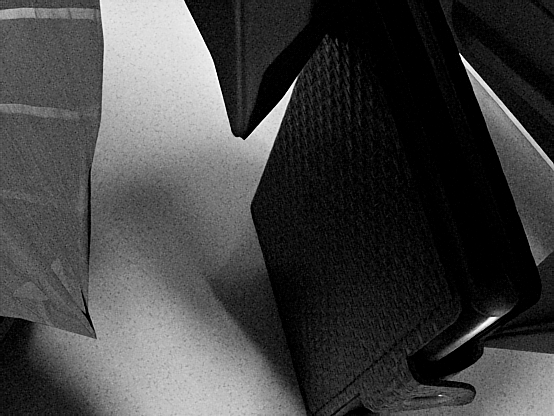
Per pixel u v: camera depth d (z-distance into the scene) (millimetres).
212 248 226
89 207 55
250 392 219
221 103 235
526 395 227
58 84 53
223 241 227
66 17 52
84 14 52
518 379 228
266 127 235
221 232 227
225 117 234
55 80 53
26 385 214
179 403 217
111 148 229
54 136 54
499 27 73
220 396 218
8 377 214
